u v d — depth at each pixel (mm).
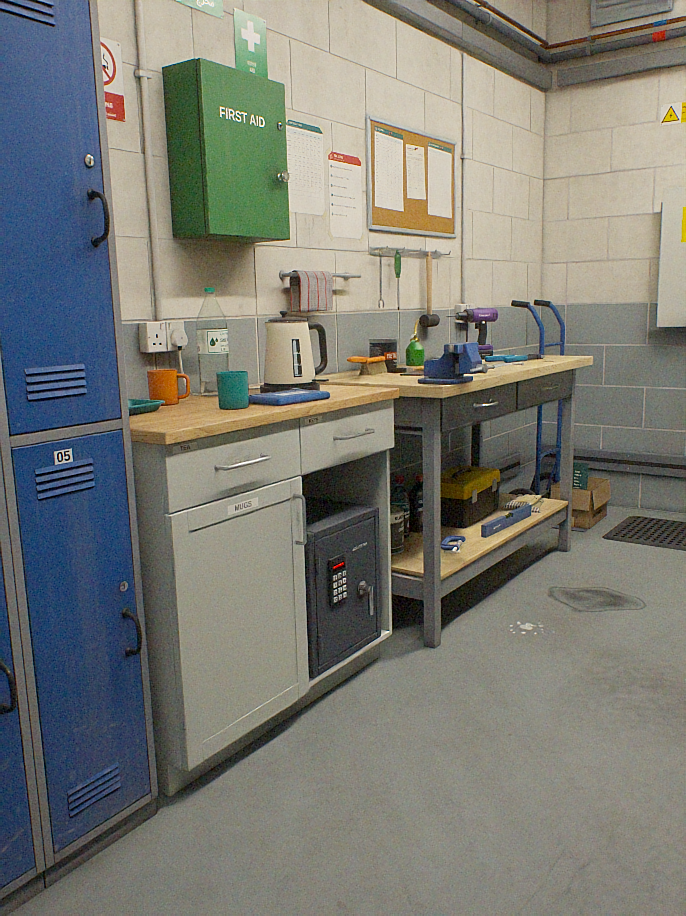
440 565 2726
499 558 3147
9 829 1560
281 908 1585
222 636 1956
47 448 1552
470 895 1606
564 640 2790
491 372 2938
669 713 2285
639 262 4268
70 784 1668
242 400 2069
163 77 2261
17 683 1545
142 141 2227
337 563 2345
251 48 2534
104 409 1652
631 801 1892
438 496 2669
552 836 1776
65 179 1530
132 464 1725
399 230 3307
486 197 3945
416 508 3235
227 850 1758
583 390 4559
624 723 2238
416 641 2814
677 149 4071
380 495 2569
